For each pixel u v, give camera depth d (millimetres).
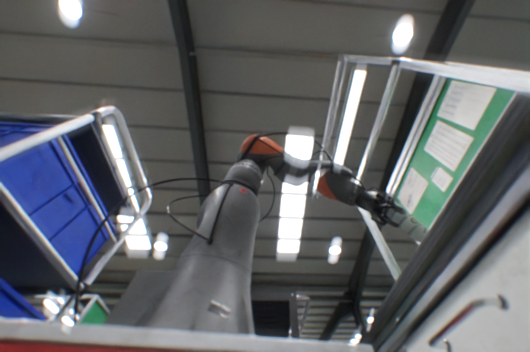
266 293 1009
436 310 370
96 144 904
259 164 873
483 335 289
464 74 852
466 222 317
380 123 1523
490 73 739
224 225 476
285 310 1035
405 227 727
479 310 296
